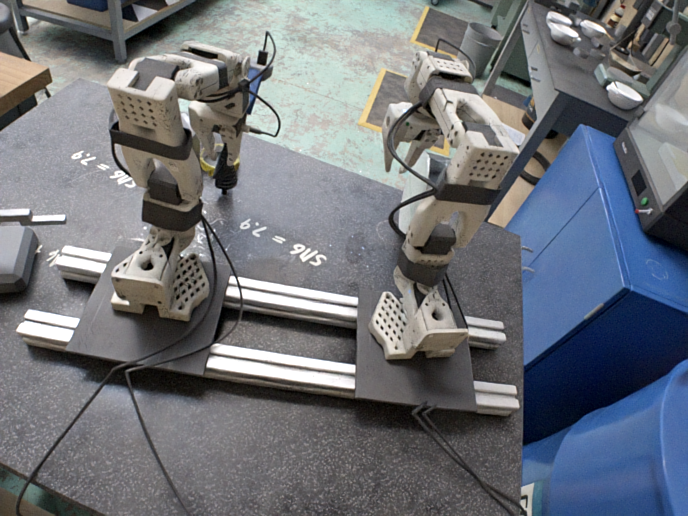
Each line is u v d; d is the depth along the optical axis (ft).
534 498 2.737
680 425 2.036
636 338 2.998
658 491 1.777
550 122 4.714
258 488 1.304
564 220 3.895
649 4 5.710
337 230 2.116
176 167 1.211
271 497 1.295
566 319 3.264
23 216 1.379
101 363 1.435
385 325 1.610
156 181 1.321
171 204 1.380
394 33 11.961
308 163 2.402
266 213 2.080
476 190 1.268
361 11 12.572
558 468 2.657
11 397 1.280
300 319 1.726
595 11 9.903
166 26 9.282
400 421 1.559
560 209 4.058
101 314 1.424
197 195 1.355
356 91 9.142
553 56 5.065
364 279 1.956
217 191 2.100
